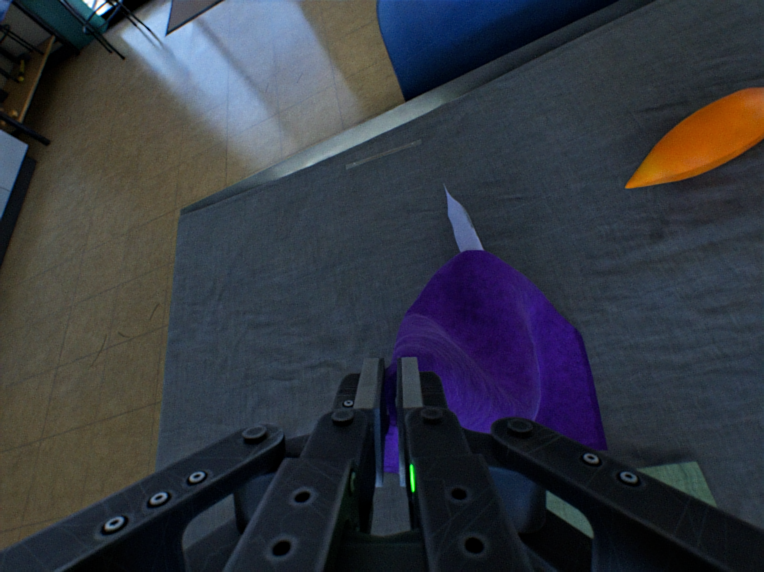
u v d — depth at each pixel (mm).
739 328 242
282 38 2056
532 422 85
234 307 411
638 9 366
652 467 227
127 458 1338
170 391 395
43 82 3255
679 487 220
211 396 377
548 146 345
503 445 78
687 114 308
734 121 253
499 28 466
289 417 336
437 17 444
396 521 273
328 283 377
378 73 1641
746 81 301
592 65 361
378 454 98
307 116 1710
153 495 67
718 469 221
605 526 62
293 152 1649
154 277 1672
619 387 254
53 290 1934
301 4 2122
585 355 267
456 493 59
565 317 283
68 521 62
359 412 92
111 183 2138
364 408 96
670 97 319
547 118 356
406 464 88
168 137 2100
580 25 386
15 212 2410
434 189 373
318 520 54
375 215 388
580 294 286
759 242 256
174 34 2615
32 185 2523
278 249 420
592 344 270
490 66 410
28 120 3031
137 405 1417
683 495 62
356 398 101
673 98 318
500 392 190
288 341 368
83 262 1931
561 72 371
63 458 1453
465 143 381
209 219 486
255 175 488
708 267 262
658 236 281
